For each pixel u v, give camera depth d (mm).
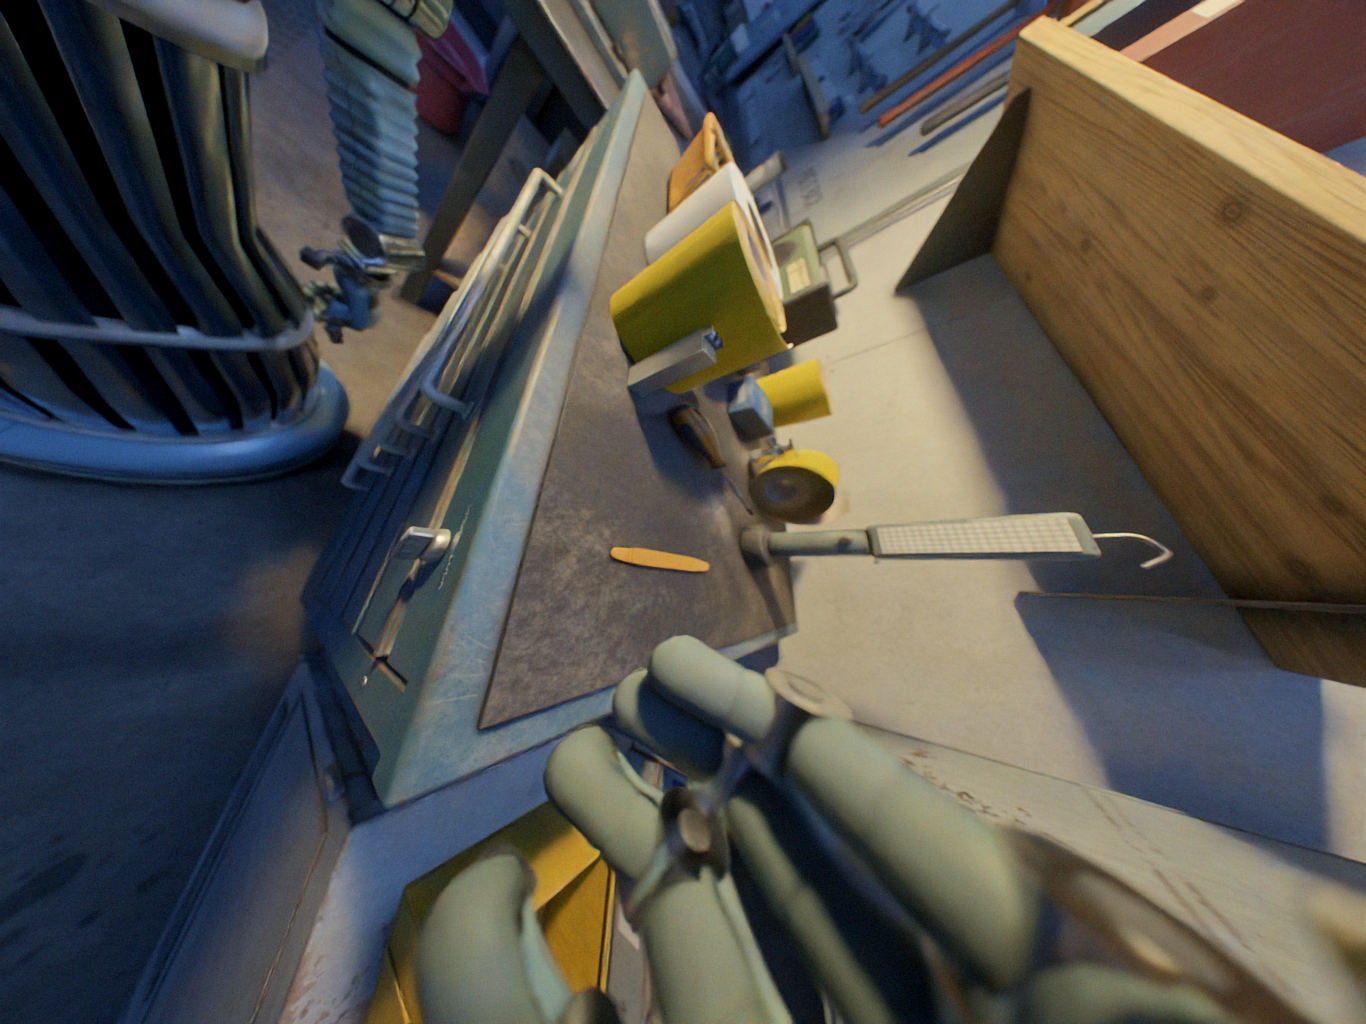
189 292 282
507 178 1184
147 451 467
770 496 414
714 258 194
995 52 709
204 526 621
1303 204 198
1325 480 220
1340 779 253
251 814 399
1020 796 274
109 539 543
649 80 610
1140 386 342
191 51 163
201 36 159
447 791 253
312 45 946
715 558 306
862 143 876
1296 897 191
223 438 513
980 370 515
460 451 218
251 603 646
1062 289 418
